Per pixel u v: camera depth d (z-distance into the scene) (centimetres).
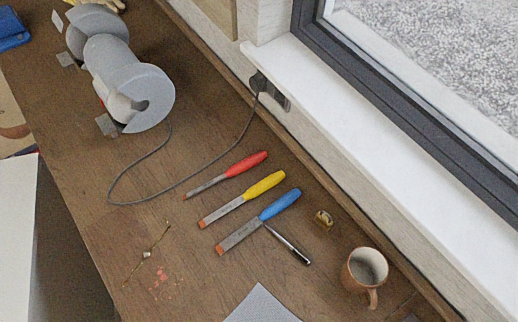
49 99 107.9
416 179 71.1
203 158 97.2
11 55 117.5
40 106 106.5
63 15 127.7
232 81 108.5
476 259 63.0
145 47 119.3
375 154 74.1
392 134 76.6
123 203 89.8
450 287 74.0
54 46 119.6
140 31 123.3
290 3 85.9
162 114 97.1
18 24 118.9
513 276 61.5
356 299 78.6
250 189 89.5
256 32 87.2
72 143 99.8
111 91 85.7
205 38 116.9
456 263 63.6
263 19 84.4
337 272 81.6
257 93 96.2
